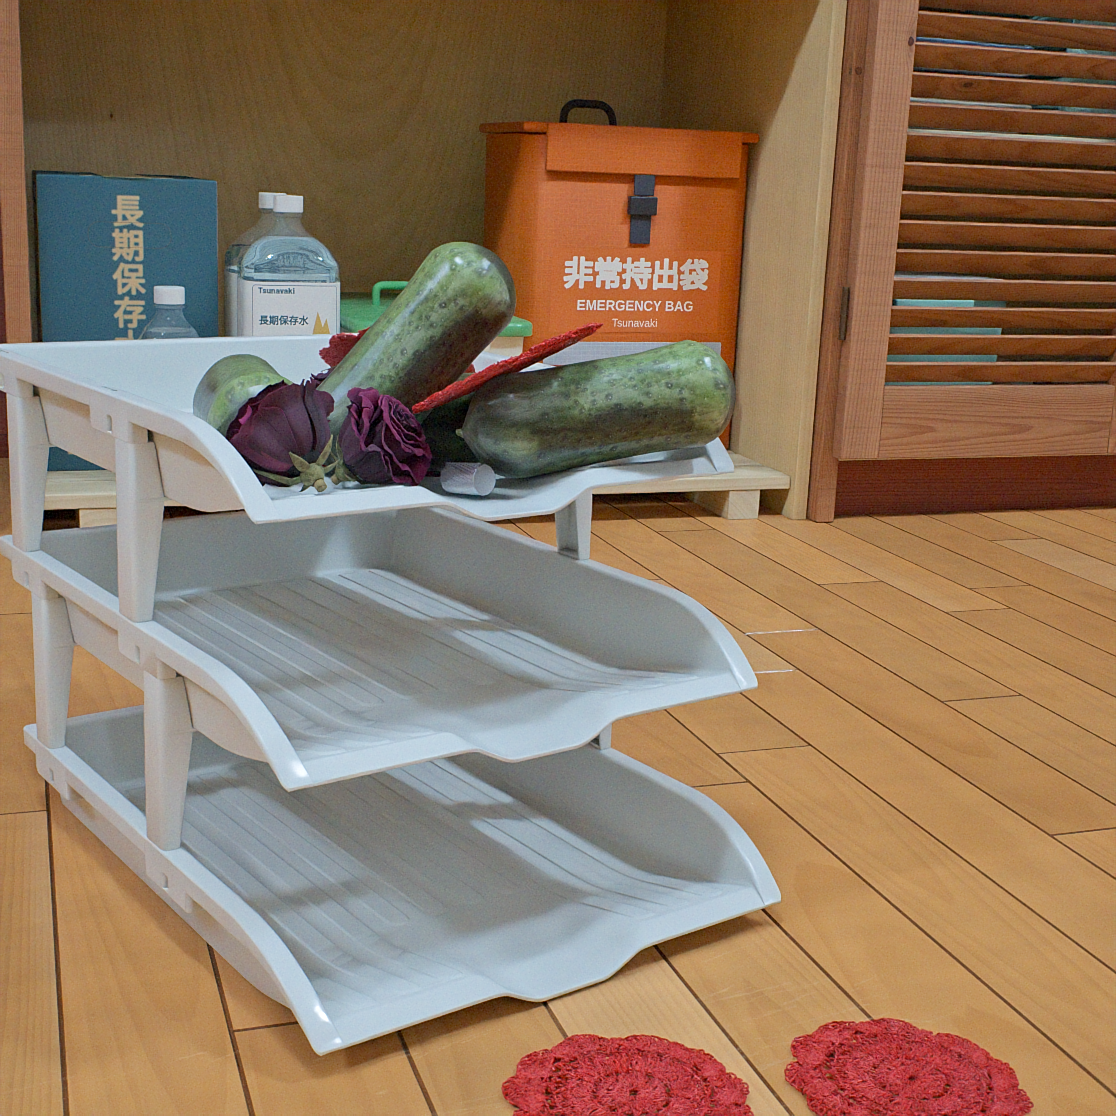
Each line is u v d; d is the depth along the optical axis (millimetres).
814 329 1837
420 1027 744
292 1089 690
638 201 1882
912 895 903
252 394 798
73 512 1770
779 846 962
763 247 1933
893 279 1804
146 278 1709
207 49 2005
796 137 1840
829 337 1827
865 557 1715
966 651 1383
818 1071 714
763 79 1915
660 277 1924
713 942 838
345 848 924
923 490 1955
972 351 1876
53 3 1935
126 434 778
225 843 927
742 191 1941
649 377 805
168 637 777
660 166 1881
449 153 2136
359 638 946
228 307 1796
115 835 901
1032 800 1051
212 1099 680
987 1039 754
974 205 1823
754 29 1933
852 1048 736
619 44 2176
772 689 1258
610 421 801
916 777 1084
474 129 2139
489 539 1036
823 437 1852
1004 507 2000
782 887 906
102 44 1964
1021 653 1384
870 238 1782
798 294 1851
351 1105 680
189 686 786
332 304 1692
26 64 1942
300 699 836
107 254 1691
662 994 783
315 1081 697
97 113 1982
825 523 1877
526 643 953
